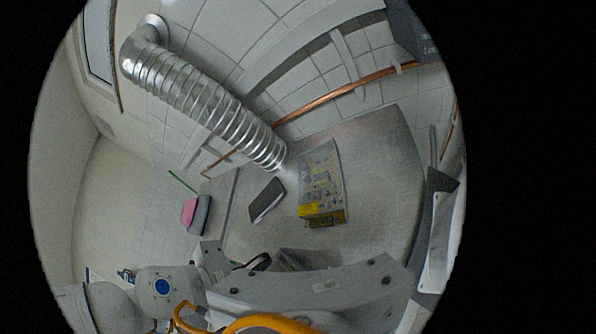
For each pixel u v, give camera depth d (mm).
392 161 135
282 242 289
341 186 188
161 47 171
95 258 599
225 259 213
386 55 92
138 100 422
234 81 317
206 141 619
